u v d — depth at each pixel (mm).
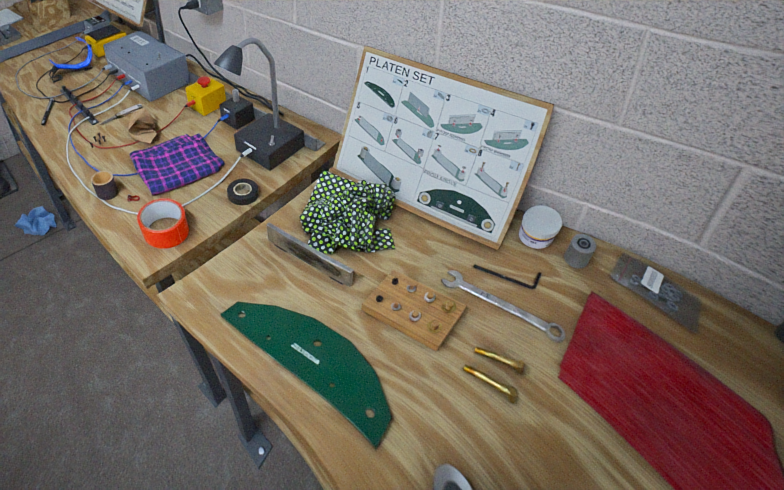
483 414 492
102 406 1116
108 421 1082
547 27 747
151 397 1142
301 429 489
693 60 566
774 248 564
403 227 872
